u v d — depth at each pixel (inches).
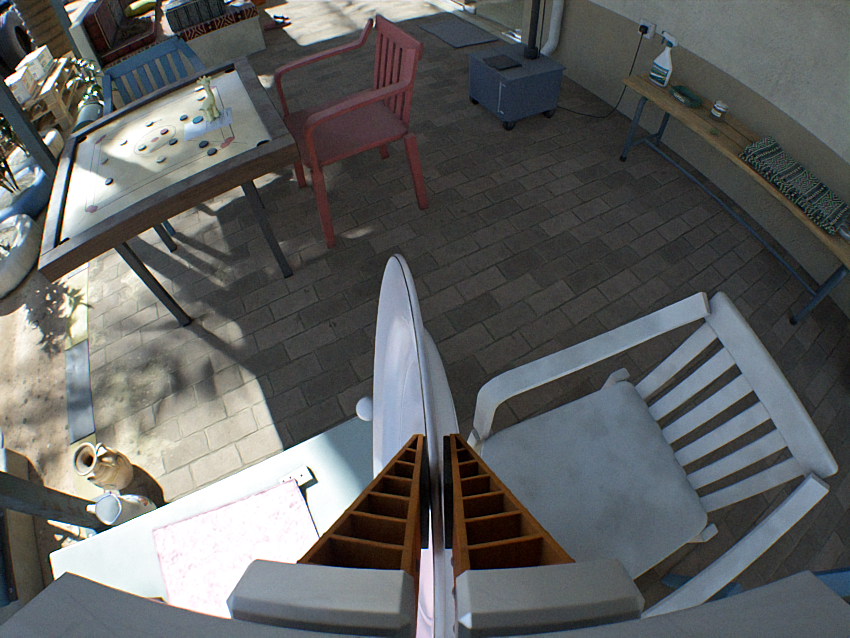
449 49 114.90
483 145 86.15
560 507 32.52
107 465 44.82
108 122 54.08
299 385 57.99
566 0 88.73
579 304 63.38
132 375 59.41
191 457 52.17
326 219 66.19
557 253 69.09
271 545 20.76
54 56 128.81
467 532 2.99
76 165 48.29
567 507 32.46
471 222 73.64
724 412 51.98
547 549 2.62
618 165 81.86
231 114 50.20
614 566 2.04
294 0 158.29
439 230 72.87
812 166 55.65
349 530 3.08
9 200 80.80
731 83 63.39
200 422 55.06
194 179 41.60
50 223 40.32
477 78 86.46
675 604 20.59
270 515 21.72
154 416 55.54
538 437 36.08
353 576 2.09
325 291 66.77
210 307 66.11
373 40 121.74
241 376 58.99
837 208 48.81
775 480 23.89
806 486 20.23
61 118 108.18
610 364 57.56
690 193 77.02
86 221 40.75
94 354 61.76
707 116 63.79
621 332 31.61
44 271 36.72
